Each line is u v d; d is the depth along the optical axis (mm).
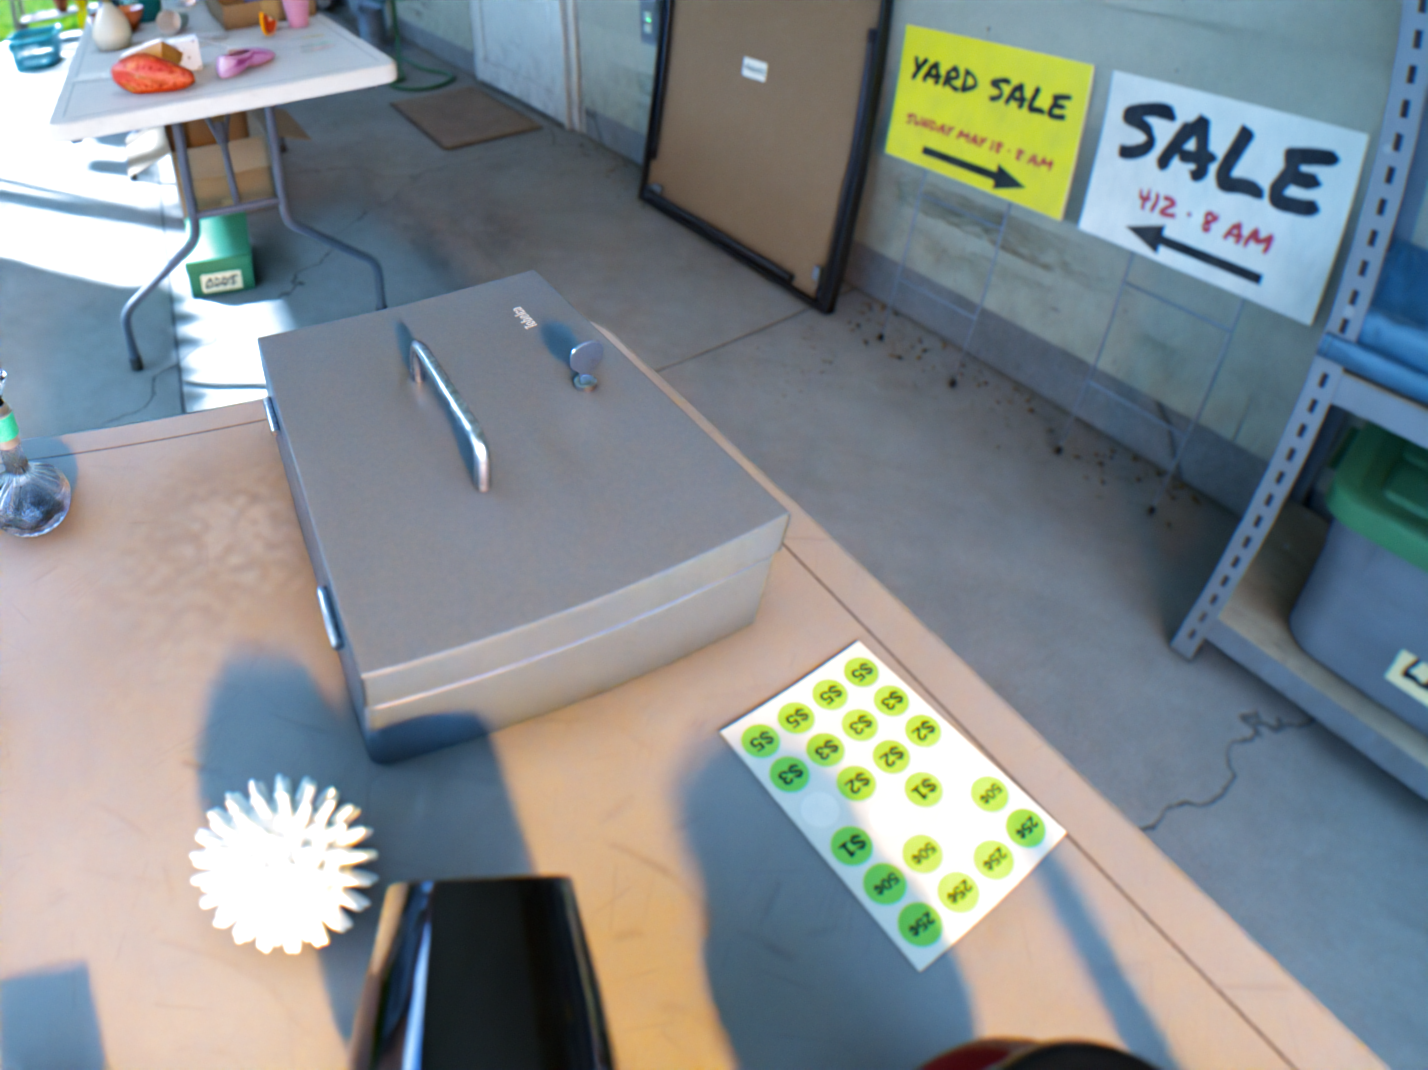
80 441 600
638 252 2052
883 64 1441
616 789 256
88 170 3516
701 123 2088
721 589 306
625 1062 134
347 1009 180
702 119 2084
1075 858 128
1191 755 366
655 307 1778
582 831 240
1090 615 622
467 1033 125
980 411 1099
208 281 2246
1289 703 330
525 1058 114
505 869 231
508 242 2270
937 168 1301
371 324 562
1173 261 766
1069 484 848
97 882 247
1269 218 607
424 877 236
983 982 107
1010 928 119
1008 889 133
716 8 2021
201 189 2765
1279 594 412
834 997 129
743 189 1900
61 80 5475
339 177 3008
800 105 1698
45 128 4308
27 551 479
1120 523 725
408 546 349
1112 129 908
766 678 287
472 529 352
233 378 1831
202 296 2256
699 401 1412
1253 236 630
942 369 1248
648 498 342
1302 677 313
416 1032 130
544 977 138
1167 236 783
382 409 463
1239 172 666
